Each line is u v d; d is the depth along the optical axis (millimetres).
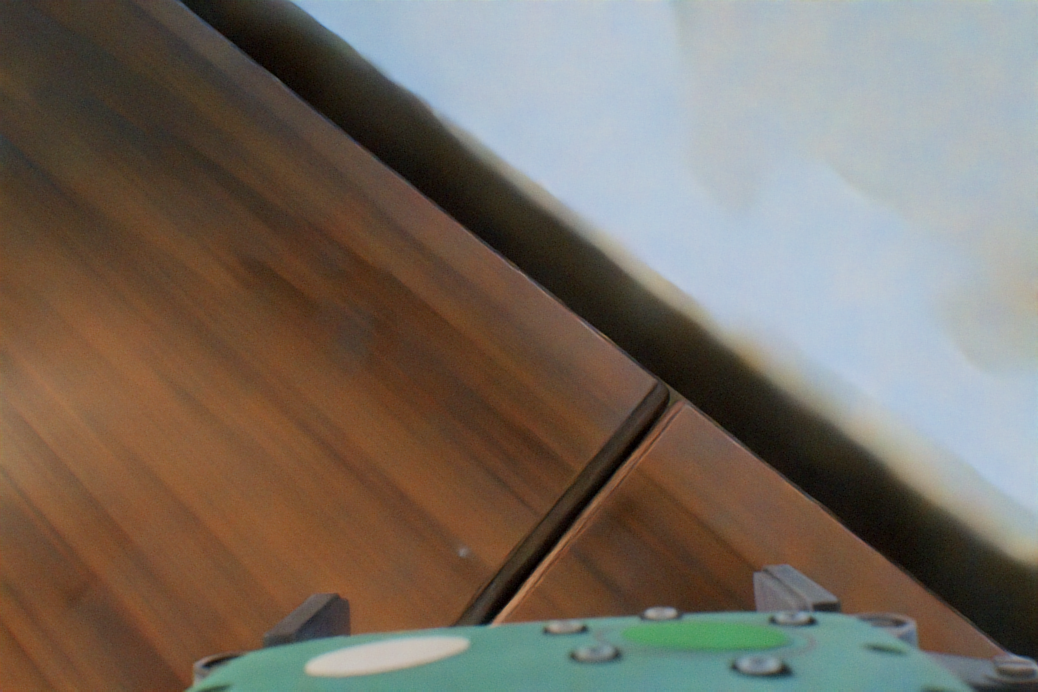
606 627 130
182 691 338
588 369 353
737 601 317
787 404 392
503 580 338
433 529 343
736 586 319
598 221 377
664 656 109
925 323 247
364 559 343
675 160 276
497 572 335
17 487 376
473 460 349
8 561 366
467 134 414
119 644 348
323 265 388
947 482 330
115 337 392
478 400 357
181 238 404
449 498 346
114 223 412
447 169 494
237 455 365
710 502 330
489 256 376
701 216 296
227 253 397
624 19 232
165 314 392
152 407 379
